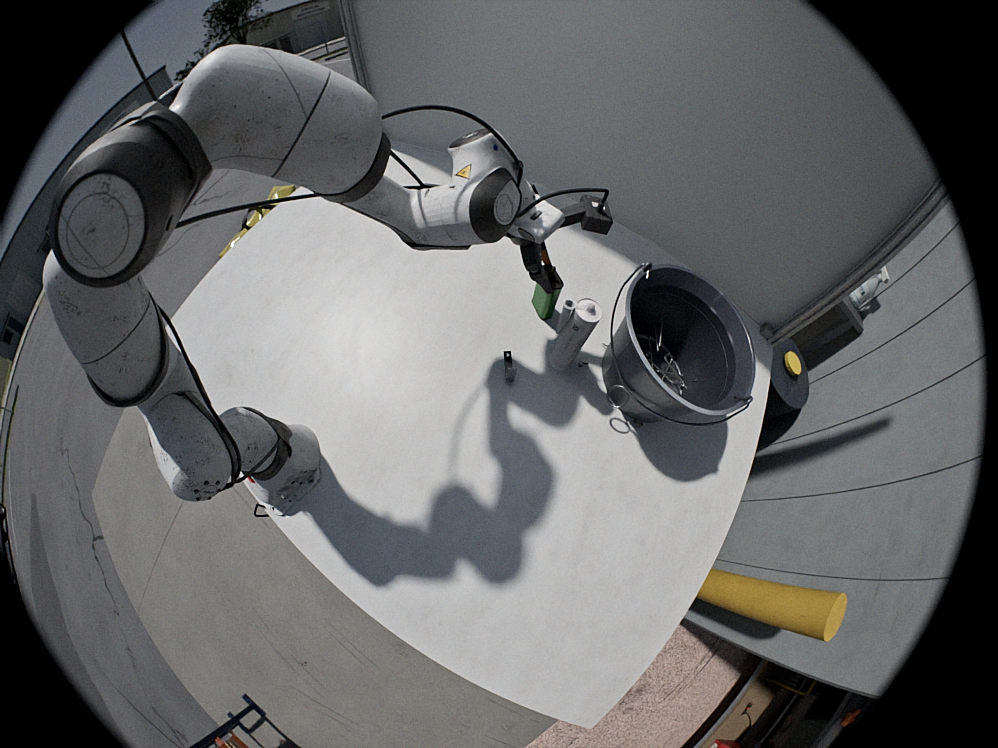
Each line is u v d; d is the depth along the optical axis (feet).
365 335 2.289
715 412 1.301
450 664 1.481
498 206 1.087
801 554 1.662
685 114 1.357
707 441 1.983
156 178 0.239
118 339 0.434
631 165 2.106
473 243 1.233
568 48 1.370
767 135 0.997
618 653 1.466
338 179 0.661
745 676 2.515
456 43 1.704
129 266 0.289
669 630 1.493
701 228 2.136
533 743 2.549
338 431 2.033
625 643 1.492
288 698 2.669
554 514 1.848
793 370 2.599
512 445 2.005
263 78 0.297
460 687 3.043
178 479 0.721
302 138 0.472
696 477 1.893
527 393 2.126
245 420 1.271
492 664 1.483
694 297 1.721
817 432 2.312
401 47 1.902
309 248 2.660
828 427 2.117
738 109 1.008
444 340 2.266
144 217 0.260
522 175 1.211
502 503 1.878
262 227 2.867
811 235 1.275
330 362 2.214
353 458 1.970
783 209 1.350
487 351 2.234
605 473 1.931
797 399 2.607
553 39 1.342
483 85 2.104
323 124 0.473
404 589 1.675
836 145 0.561
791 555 1.795
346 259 2.576
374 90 2.658
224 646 2.885
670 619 1.527
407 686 3.020
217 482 0.869
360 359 2.219
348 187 0.746
